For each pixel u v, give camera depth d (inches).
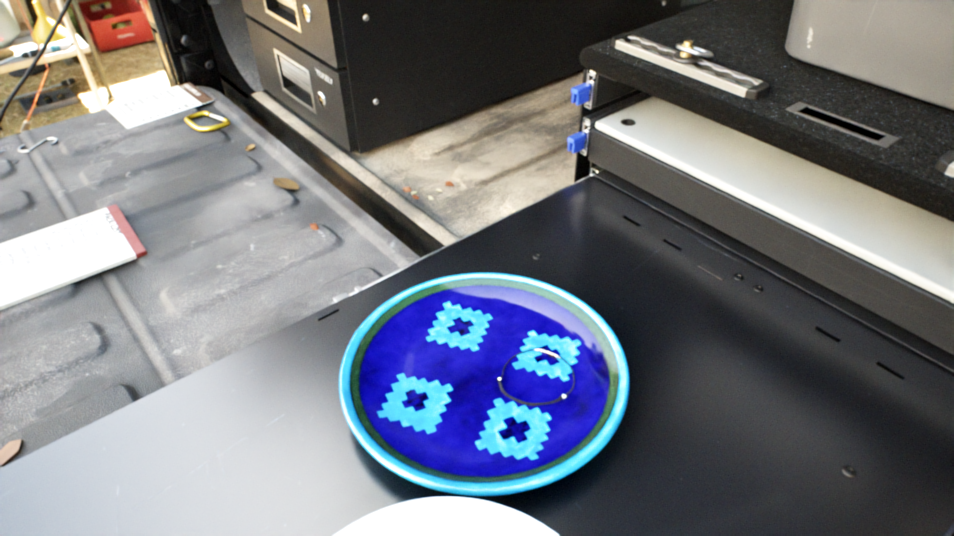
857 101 26.94
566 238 30.19
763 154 30.54
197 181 40.51
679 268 28.45
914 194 22.45
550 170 41.76
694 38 32.39
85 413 27.04
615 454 21.37
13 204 38.89
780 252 27.74
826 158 24.34
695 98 27.78
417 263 28.98
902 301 24.49
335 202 38.60
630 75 29.93
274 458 21.45
